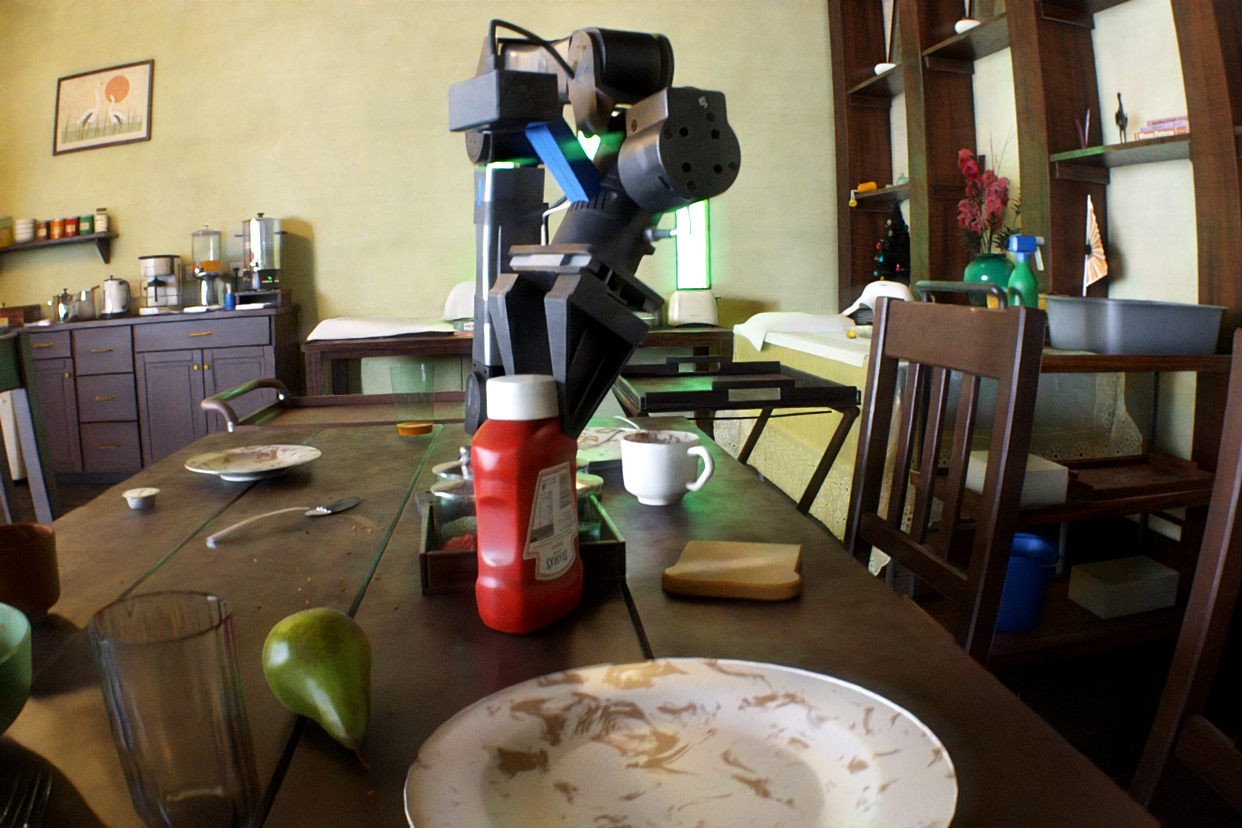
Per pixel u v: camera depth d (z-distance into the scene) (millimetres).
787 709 441
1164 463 2096
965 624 1020
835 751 402
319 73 4740
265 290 4900
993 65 3624
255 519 851
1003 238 3485
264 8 4644
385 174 4866
